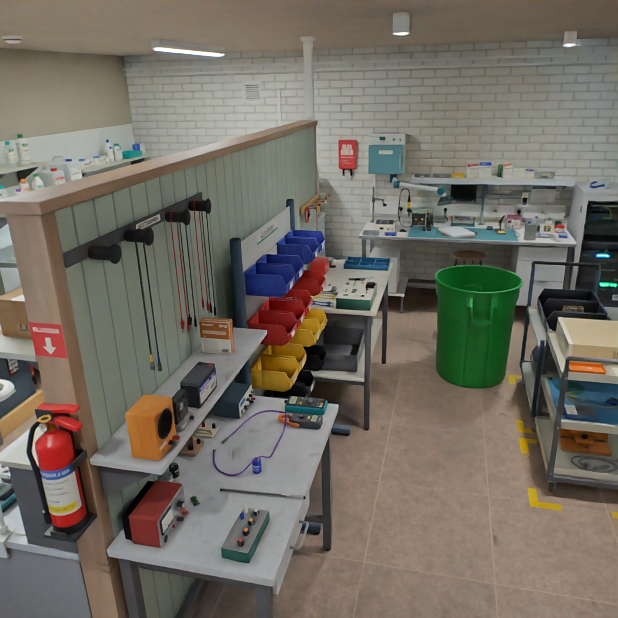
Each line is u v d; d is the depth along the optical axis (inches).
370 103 219.00
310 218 156.88
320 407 96.61
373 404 158.96
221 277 100.98
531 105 206.15
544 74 201.86
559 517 116.60
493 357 162.26
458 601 98.40
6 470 84.88
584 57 197.17
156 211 77.16
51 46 170.96
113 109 230.54
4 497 79.33
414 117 216.95
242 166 107.75
